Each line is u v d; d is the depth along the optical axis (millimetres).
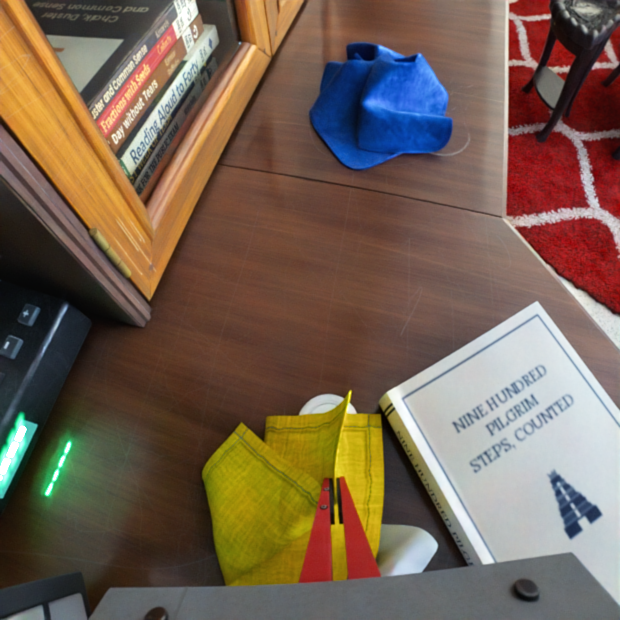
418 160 382
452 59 452
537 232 1319
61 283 287
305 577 131
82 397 298
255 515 224
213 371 302
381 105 386
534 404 248
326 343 307
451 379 259
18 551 251
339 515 176
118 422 288
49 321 278
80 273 255
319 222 356
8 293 292
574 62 1240
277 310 321
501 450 237
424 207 357
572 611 87
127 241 281
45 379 276
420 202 360
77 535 254
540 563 103
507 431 242
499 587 97
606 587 200
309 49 475
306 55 470
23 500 266
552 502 221
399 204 360
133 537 253
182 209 347
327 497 187
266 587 107
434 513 250
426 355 297
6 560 249
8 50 165
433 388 257
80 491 267
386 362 297
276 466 247
